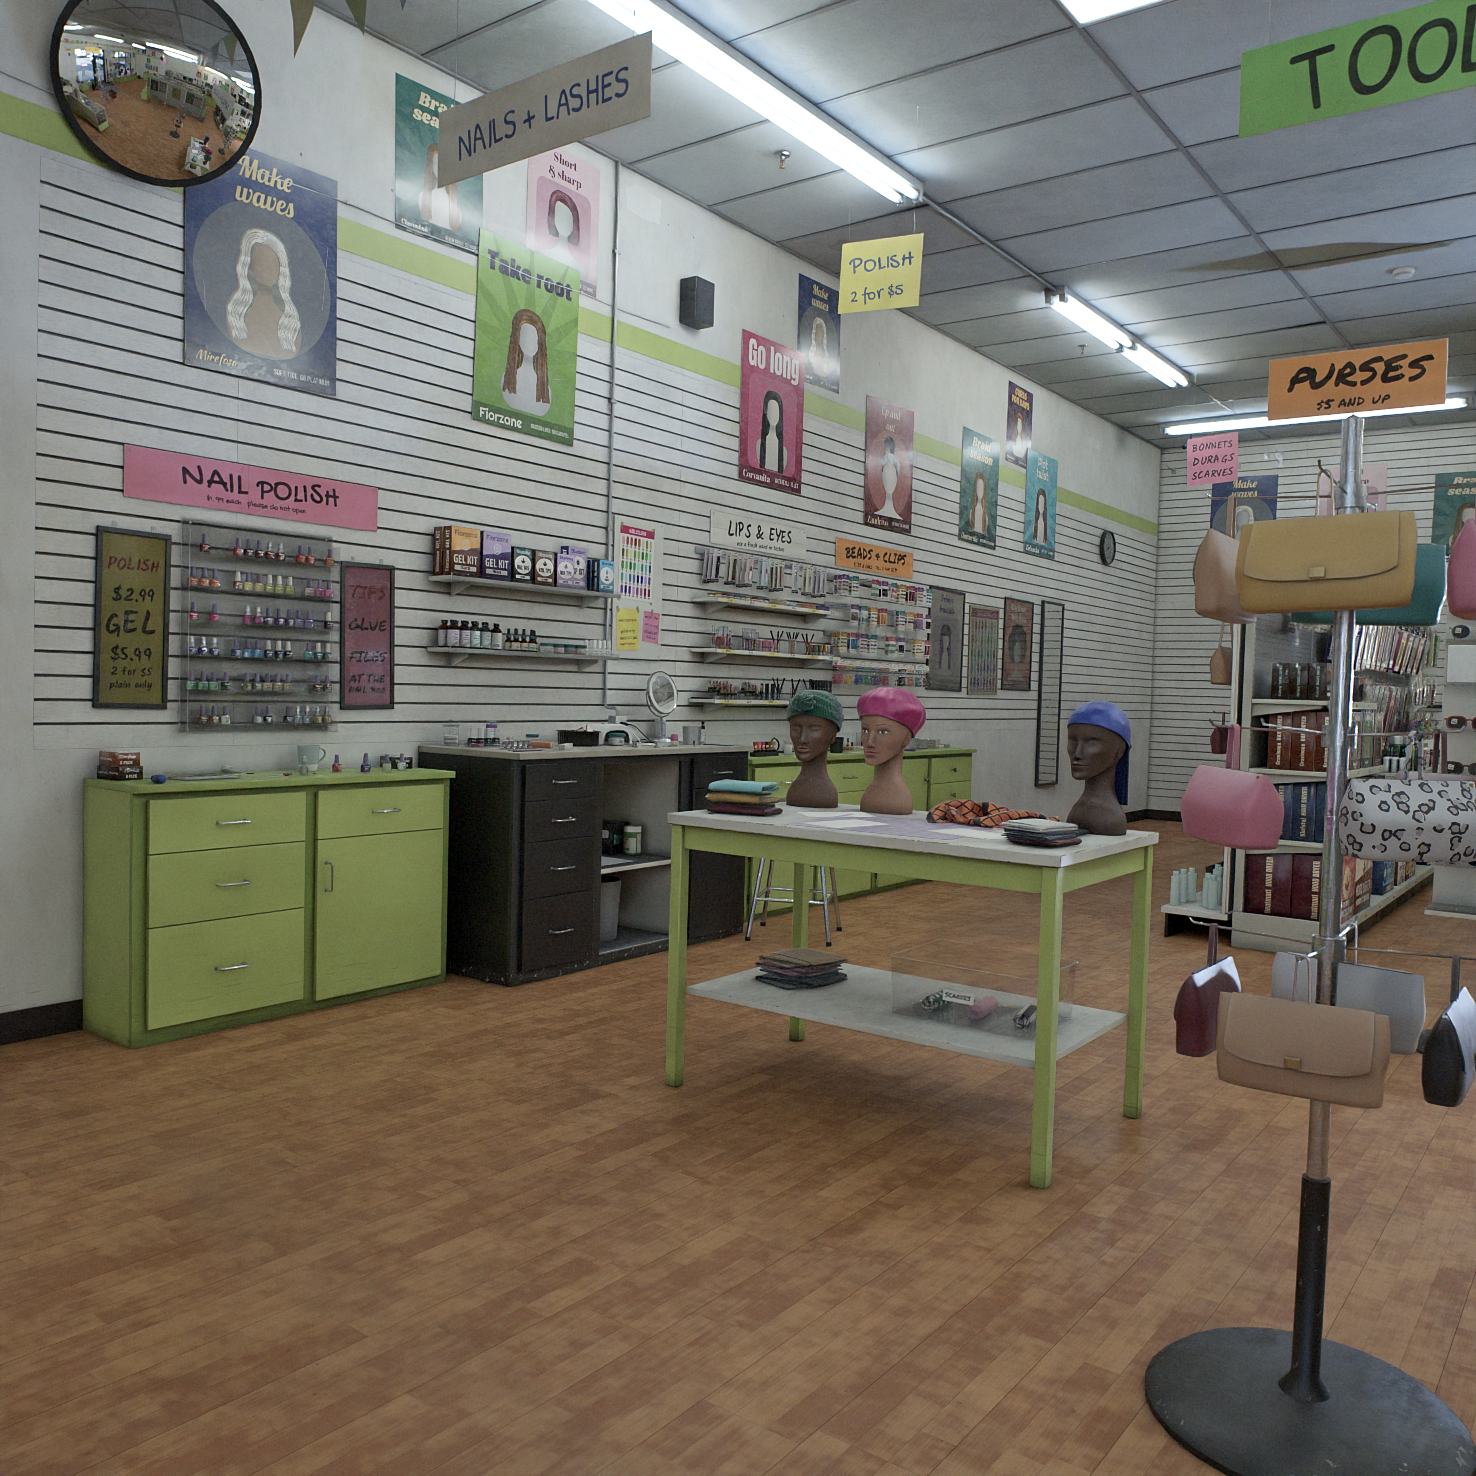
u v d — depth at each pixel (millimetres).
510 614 5410
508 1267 2460
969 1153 3148
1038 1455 1890
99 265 3932
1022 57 4751
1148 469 11825
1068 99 5073
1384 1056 1757
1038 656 9951
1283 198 5992
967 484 8807
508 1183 2876
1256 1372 2063
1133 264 6966
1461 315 7658
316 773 4445
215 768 4337
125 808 3807
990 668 9245
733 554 6512
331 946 4353
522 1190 2839
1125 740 3343
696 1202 2801
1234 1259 2579
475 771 4837
